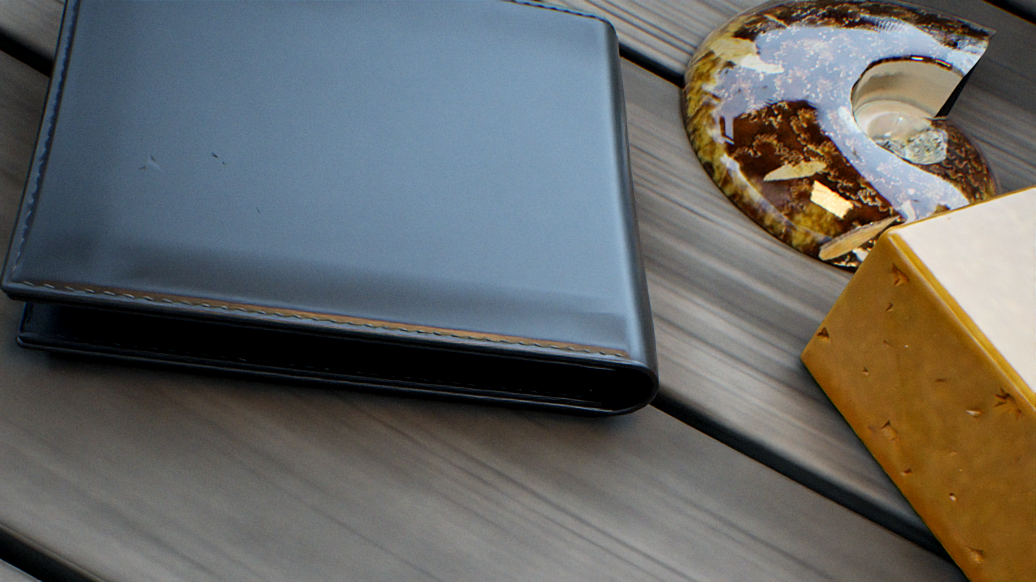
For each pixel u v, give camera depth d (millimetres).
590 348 190
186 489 181
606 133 217
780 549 200
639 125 250
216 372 189
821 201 237
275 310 179
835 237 237
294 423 191
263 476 185
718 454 208
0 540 176
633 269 201
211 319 178
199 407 189
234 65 204
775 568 198
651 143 248
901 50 254
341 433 192
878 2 266
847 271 240
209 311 176
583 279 196
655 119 252
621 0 272
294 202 190
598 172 211
